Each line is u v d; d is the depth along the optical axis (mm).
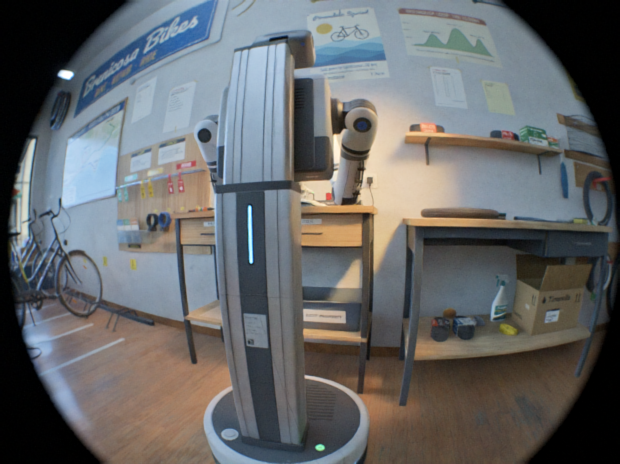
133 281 2149
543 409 731
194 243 1401
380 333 1634
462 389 1132
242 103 536
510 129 1304
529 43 1115
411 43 1399
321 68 1572
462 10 1237
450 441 777
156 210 1974
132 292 2169
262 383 570
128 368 1278
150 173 1970
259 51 520
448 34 1315
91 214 2296
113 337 1653
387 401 1150
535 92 1194
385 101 1500
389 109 1500
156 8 1869
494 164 1366
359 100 691
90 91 2270
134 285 2150
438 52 1361
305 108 619
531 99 1216
